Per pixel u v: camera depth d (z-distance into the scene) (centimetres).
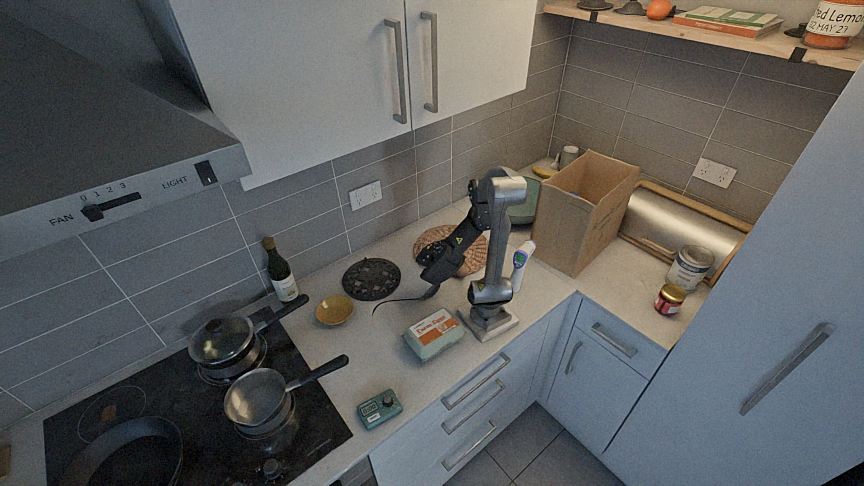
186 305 111.2
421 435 112.5
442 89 89.2
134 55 69.9
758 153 124.4
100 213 45.1
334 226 130.2
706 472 119.8
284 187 111.6
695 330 102.0
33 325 89.9
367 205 134.5
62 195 43.3
